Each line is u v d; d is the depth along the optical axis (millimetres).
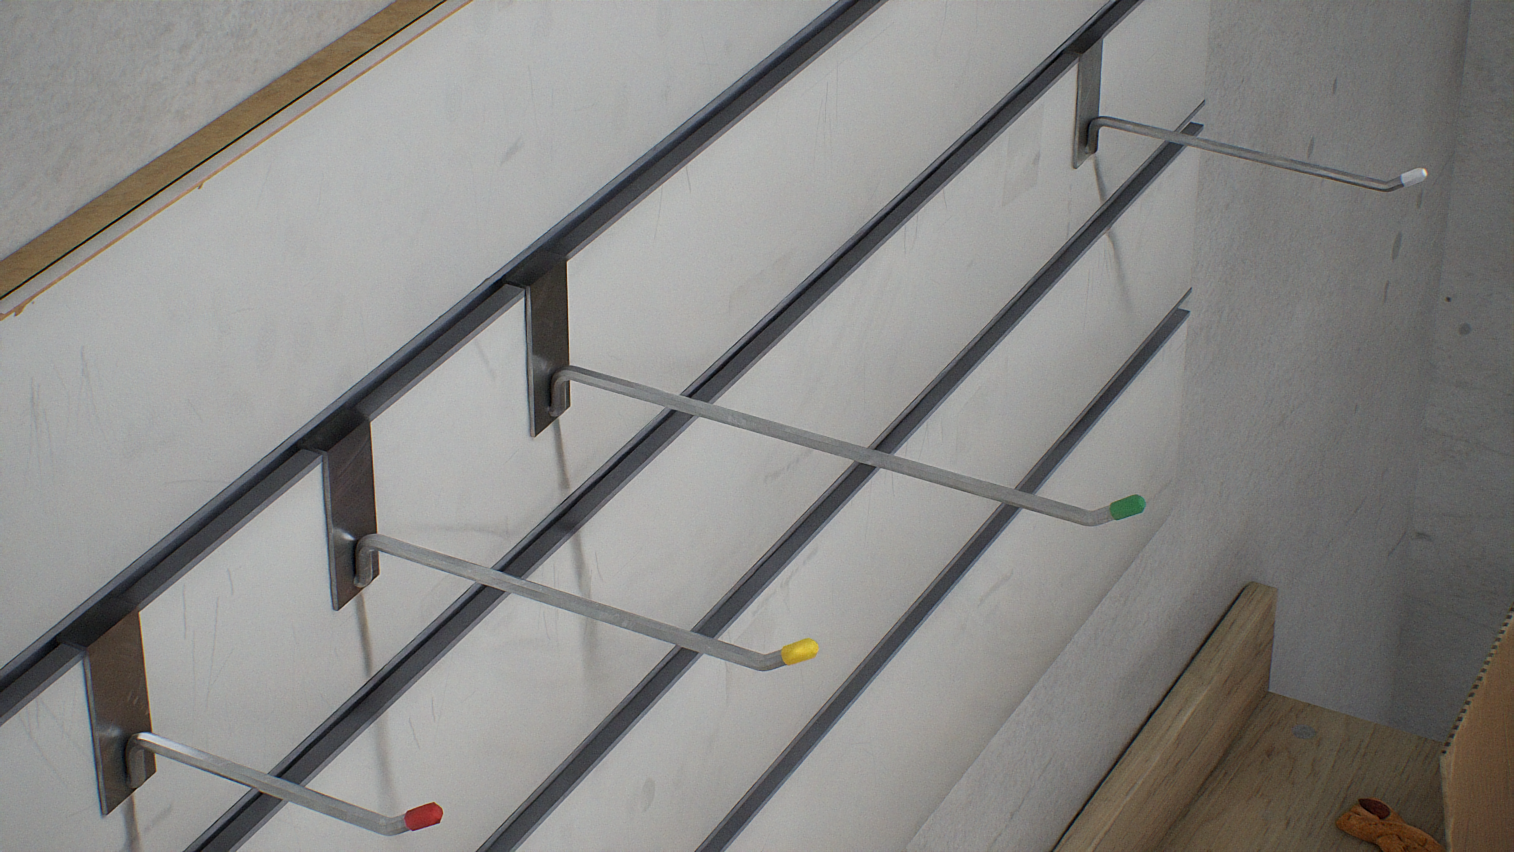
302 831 1002
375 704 1027
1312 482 2016
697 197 1135
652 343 1132
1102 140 1480
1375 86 1932
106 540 874
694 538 1200
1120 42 1471
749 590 1261
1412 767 1893
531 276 1046
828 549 1313
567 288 1063
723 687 1255
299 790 875
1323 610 2116
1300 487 1994
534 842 1144
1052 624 1580
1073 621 1607
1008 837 1662
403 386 992
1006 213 1397
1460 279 2177
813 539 1297
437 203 983
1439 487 2255
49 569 854
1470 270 2170
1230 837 1839
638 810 1213
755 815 1311
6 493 830
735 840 1301
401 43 945
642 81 1080
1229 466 1850
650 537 1167
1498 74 2098
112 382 860
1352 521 2128
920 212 1314
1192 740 1836
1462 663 2309
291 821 994
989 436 1443
